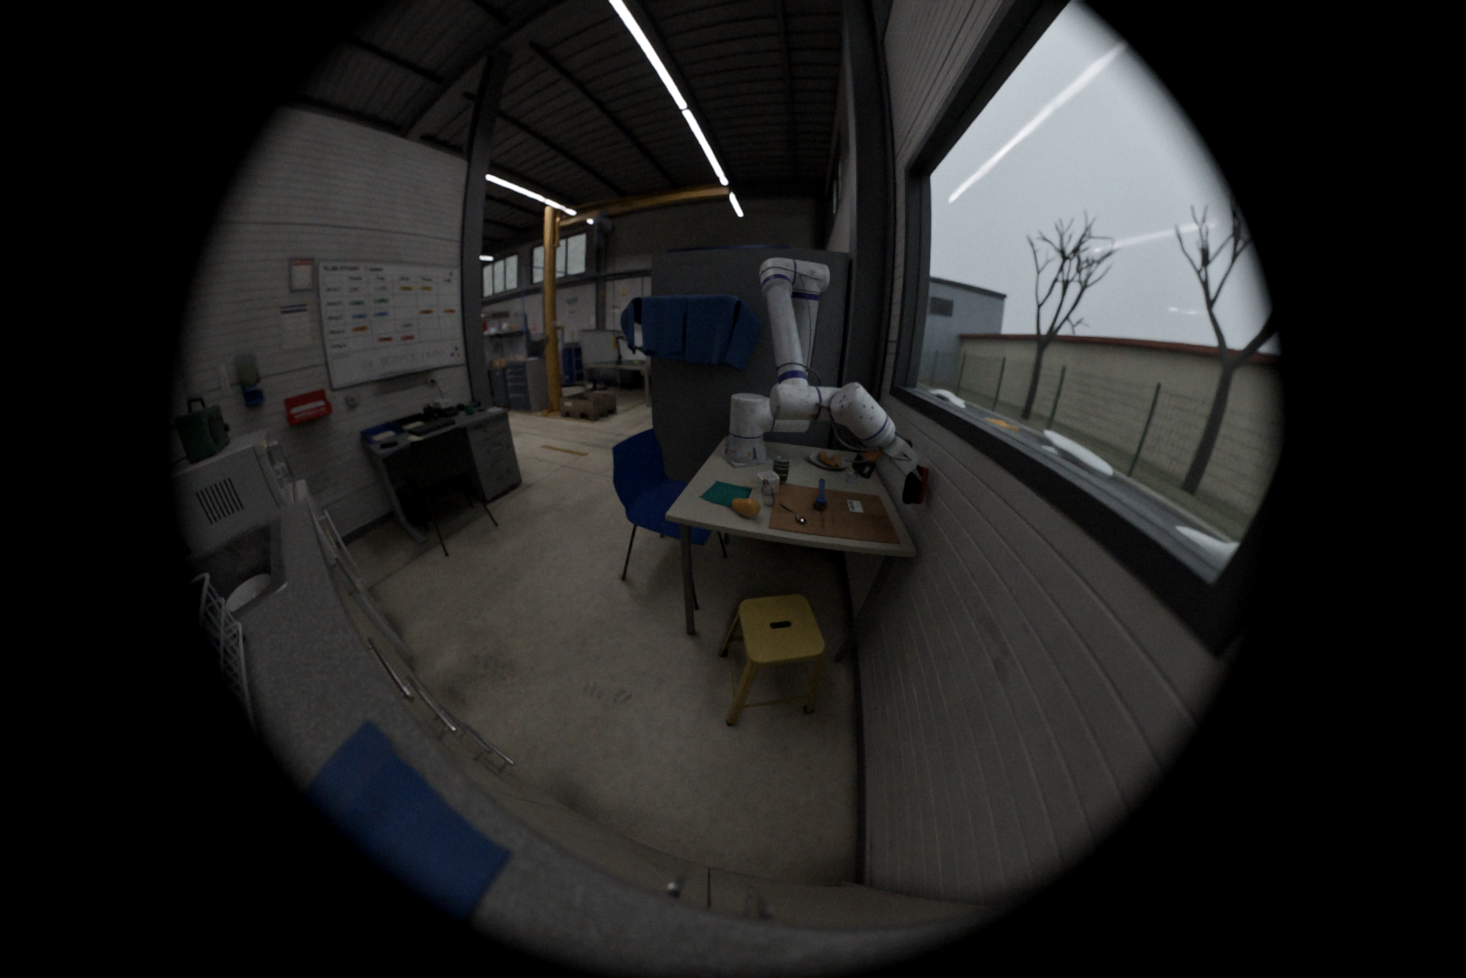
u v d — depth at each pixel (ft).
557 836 0.497
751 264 4.420
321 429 2.889
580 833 0.676
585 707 2.428
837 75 6.208
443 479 4.311
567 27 3.551
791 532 2.637
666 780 1.768
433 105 3.886
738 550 5.655
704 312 4.566
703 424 5.617
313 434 2.704
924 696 1.476
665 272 4.810
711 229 18.437
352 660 0.447
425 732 0.421
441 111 4.361
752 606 2.746
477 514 5.725
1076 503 0.769
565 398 14.448
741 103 8.696
